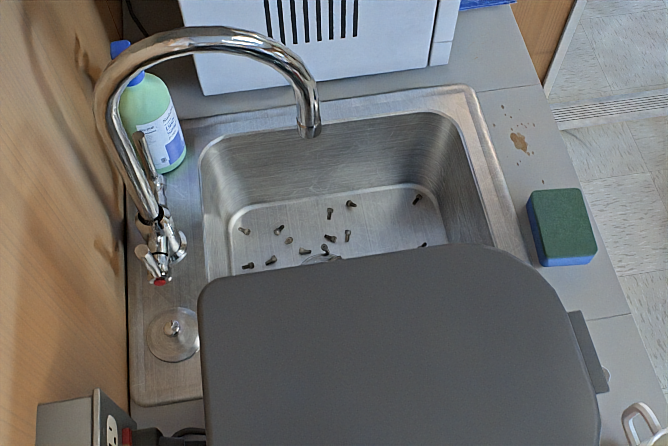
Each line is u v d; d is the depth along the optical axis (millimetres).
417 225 1092
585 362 477
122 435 569
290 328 482
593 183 2002
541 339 477
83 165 749
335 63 970
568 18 1671
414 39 954
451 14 924
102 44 927
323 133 995
